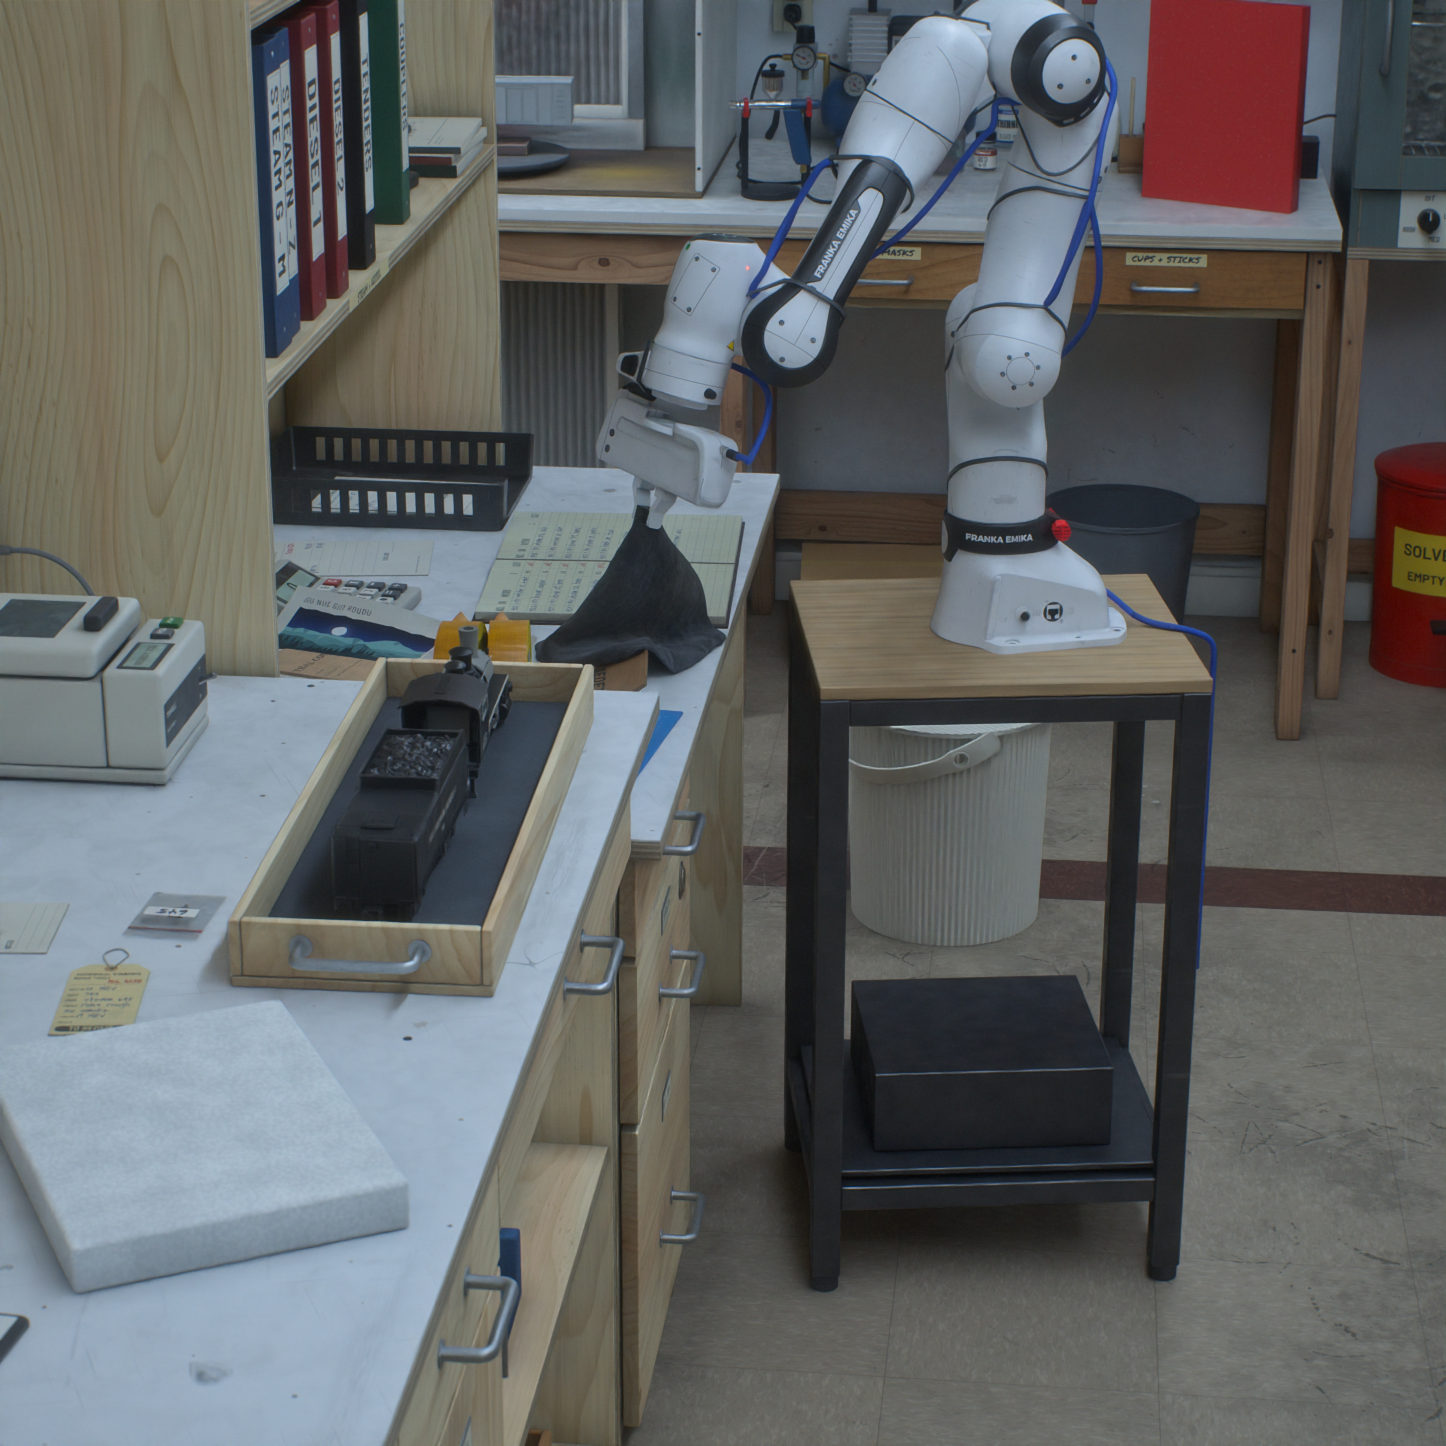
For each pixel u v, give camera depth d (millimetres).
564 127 5784
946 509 3716
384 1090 2297
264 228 3081
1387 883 4976
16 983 2462
